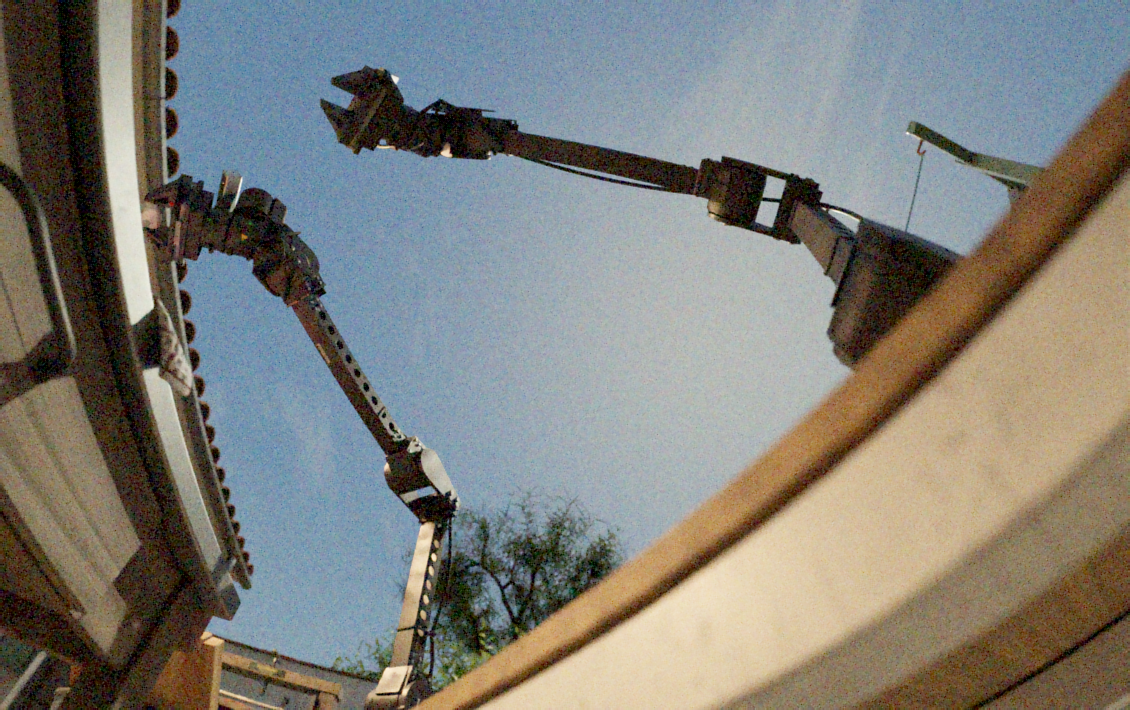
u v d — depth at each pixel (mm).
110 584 282
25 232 181
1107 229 63
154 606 359
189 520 365
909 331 95
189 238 537
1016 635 161
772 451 114
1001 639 161
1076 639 177
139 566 338
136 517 314
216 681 635
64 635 322
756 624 91
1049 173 76
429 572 724
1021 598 71
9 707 1533
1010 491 62
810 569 88
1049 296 70
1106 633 171
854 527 85
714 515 119
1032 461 61
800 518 98
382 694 540
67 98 185
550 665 144
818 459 101
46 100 170
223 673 2689
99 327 254
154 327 290
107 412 273
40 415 212
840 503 91
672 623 111
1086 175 68
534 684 142
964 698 199
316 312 689
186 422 2709
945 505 71
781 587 92
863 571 78
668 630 111
